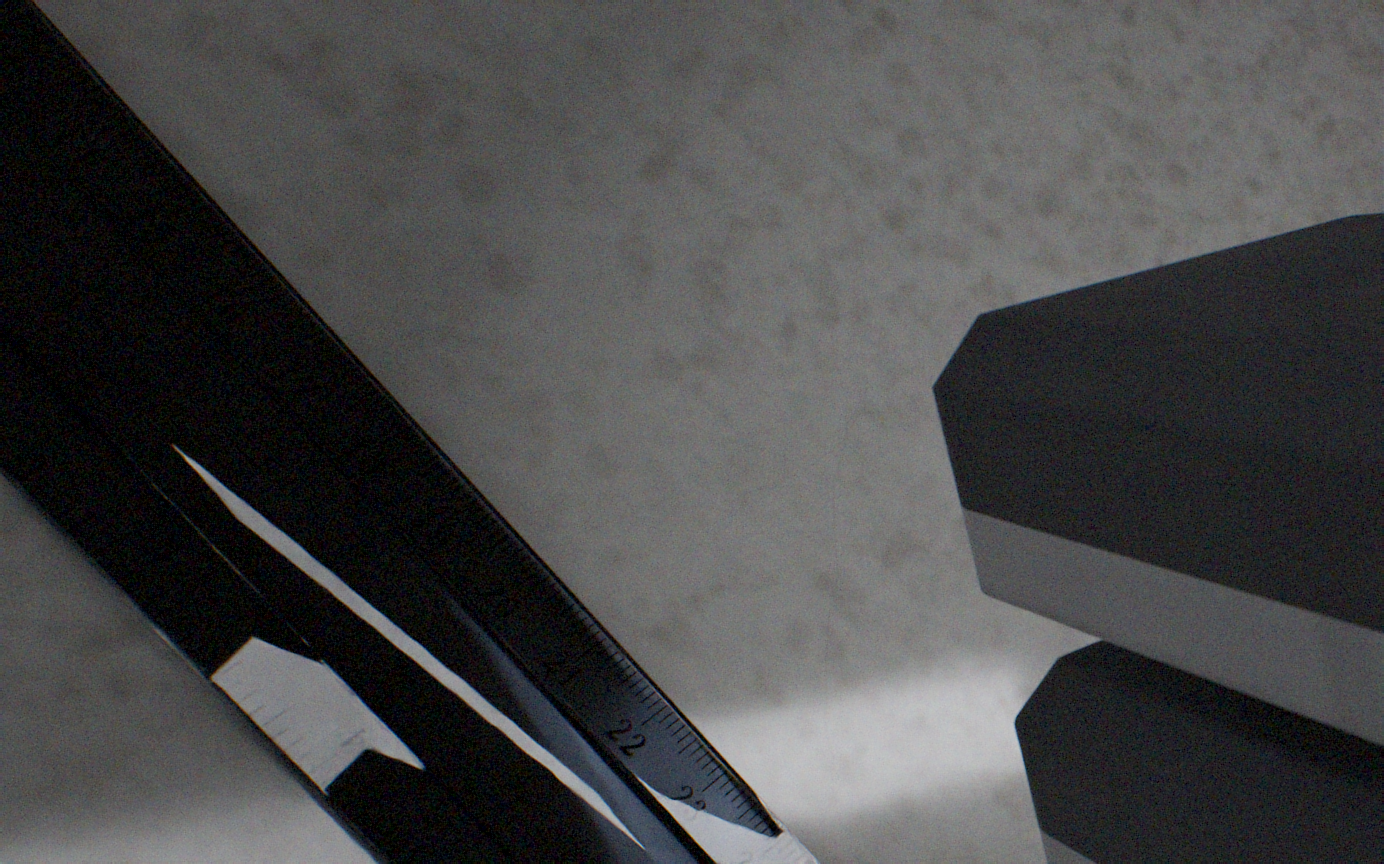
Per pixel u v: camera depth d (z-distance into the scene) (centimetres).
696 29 23.3
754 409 22.6
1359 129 29.3
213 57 20.0
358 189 20.6
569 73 22.2
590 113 22.3
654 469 21.7
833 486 23.0
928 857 22.6
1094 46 26.7
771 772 21.7
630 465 21.6
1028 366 5.5
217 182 19.8
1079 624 5.6
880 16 24.8
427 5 21.4
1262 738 5.3
